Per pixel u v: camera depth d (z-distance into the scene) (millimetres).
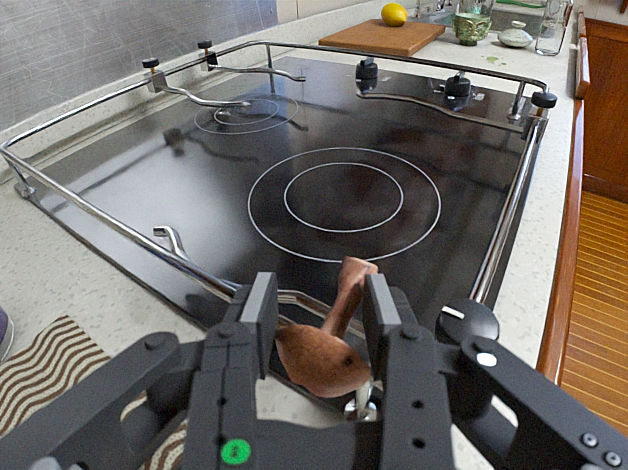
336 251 271
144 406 91
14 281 266
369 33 801
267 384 199
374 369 107
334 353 112
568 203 314
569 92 547
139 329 230
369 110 475
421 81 564
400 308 116
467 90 506
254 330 102
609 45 1400
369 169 359
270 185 344
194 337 224
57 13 381
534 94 305
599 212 1694
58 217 321
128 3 452
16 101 381
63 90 426
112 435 69
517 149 384
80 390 70
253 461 52
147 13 482
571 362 1101
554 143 407
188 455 52
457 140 402
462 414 89
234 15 619
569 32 965
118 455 71
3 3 326
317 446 62
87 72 444
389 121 446
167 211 319
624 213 1681
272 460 59
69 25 399
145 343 86
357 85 555
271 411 187
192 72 580
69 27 400
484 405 87
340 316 133
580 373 1069
